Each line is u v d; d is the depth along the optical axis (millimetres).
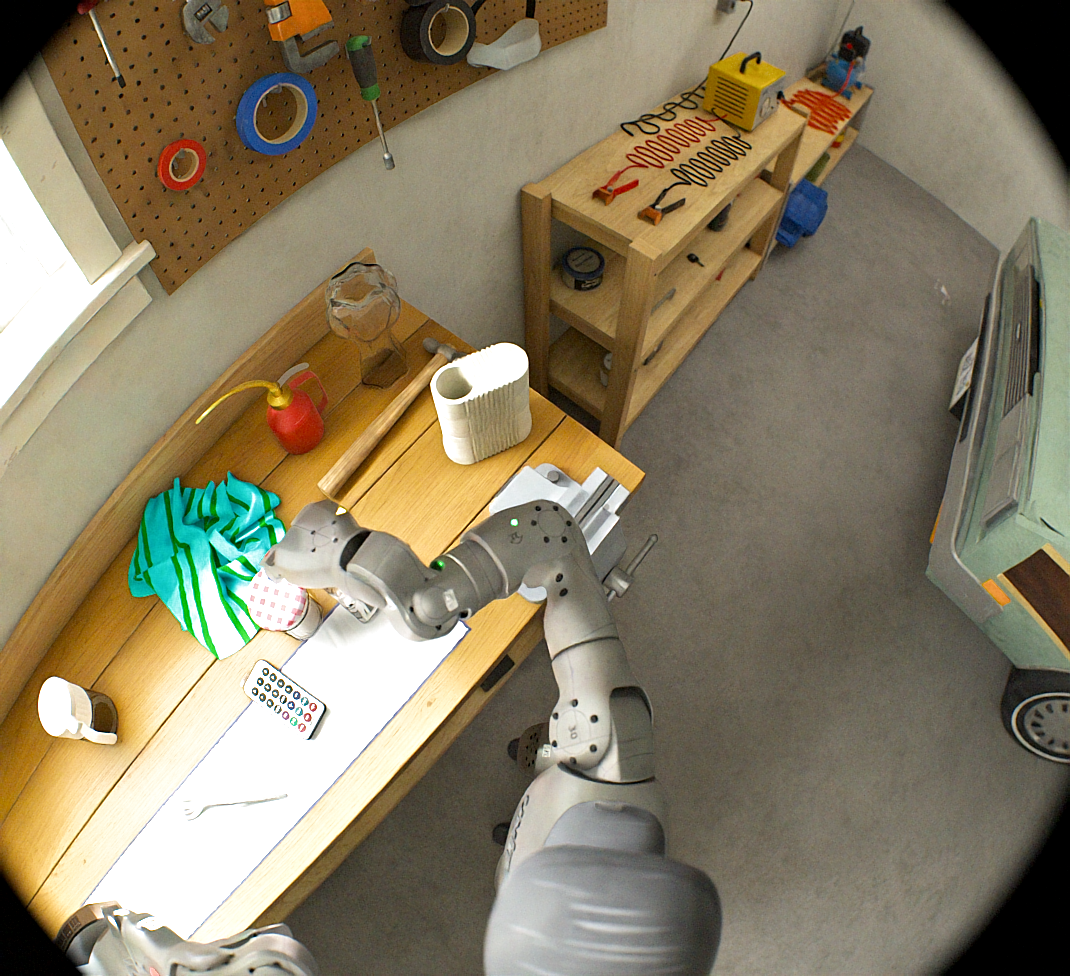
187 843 615
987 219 2322
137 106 439
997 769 1262
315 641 748
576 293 1505
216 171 597
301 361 954
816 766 1379
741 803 1358
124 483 763
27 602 679
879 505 1714
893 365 1967
